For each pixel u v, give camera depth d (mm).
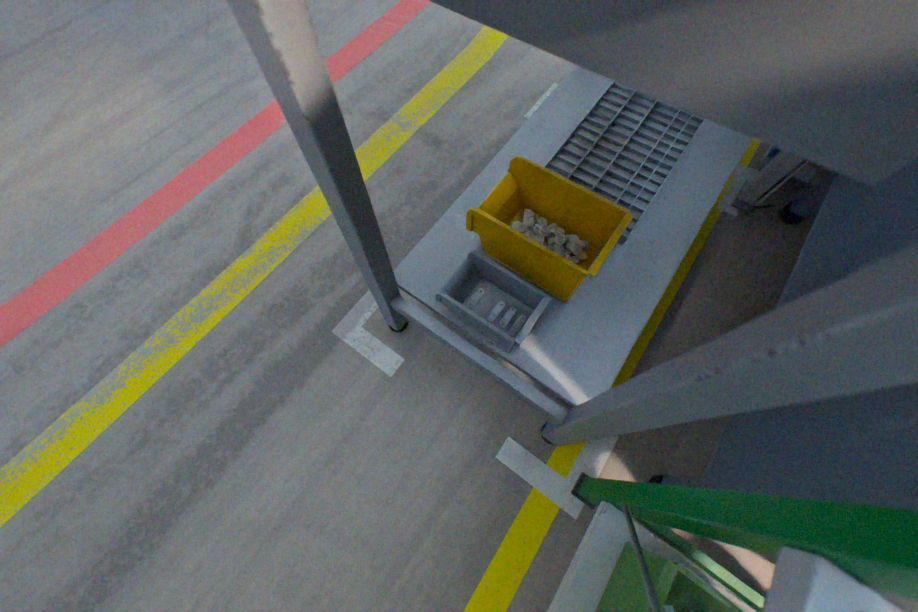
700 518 380
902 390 394
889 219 580
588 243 756
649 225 793
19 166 1138
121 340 916
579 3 319
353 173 443
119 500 778
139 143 1173
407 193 1085
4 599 718
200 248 1018
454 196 1078
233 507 769
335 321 928
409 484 780
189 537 749
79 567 734
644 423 411
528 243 635
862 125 273
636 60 325
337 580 717
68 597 716
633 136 879
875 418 401
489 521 752
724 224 1027
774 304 931
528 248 656
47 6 1449
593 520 617
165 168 1132
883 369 184
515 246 676
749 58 281
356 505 766
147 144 1171
